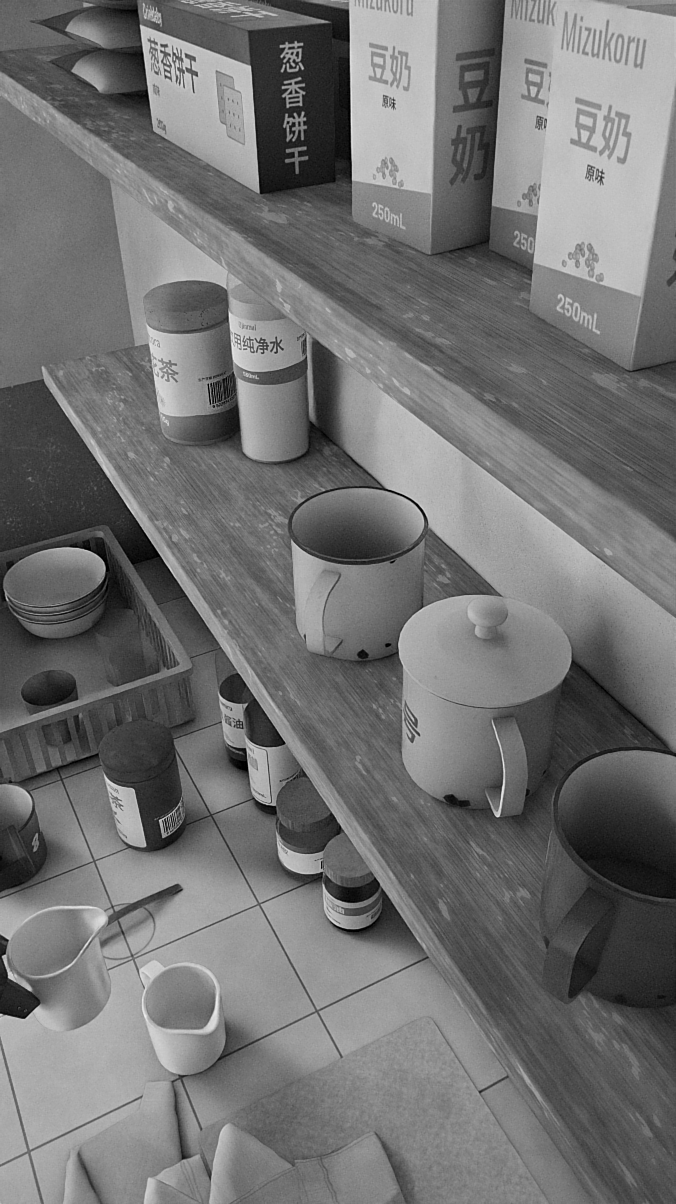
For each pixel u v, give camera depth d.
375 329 0.376
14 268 1.364
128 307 1.467
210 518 0.835
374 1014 1.038
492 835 0.563
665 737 0.618
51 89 0.763
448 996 1.052
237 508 0.846
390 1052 1.002
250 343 0.834
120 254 1.420
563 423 0.313
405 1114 0.953
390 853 0.555
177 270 1.212
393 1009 1.042
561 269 0.360
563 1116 0.439
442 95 0.403
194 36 0.537
